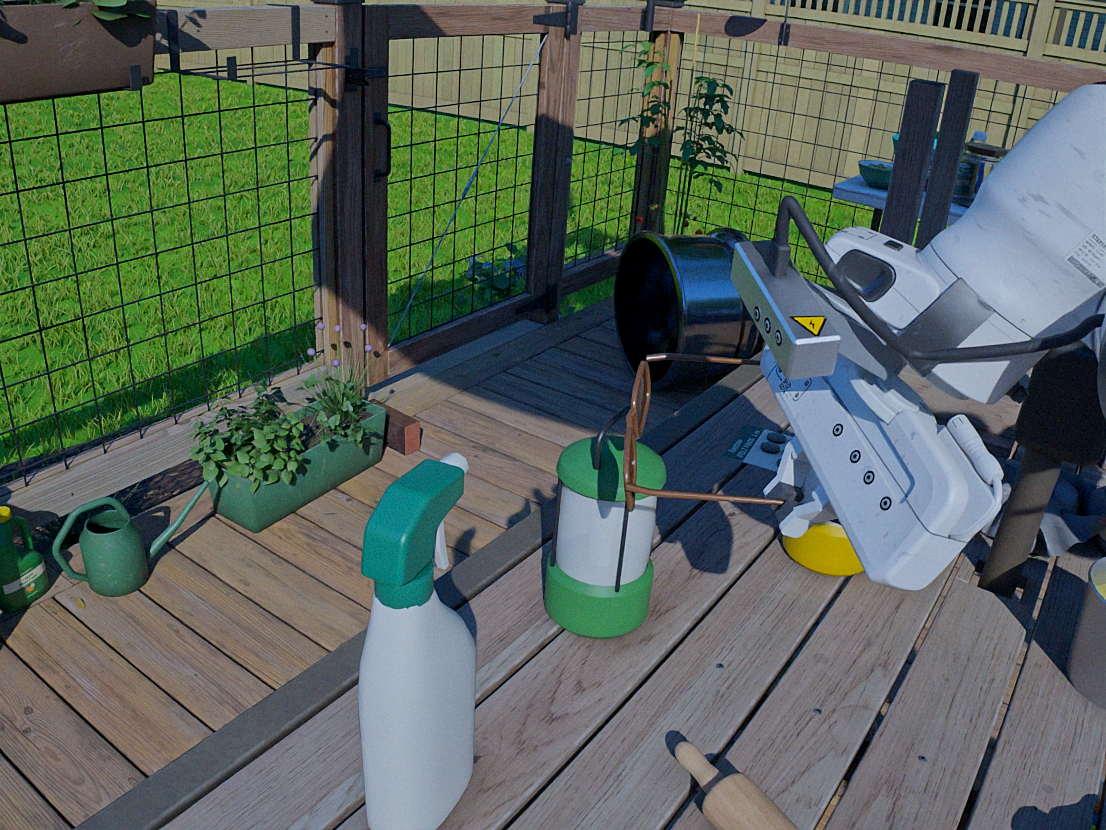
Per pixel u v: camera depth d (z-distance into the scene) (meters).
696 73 8.286
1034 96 6.731
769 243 0.488
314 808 0.612
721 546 0.941
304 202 6.345
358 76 2.263
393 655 0.523
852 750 0.696
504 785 0.646
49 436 3.202
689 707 0.731
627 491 0.600
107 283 4.709
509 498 2.357
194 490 2.272
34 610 1.808
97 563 1.826
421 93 10.215
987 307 0.449
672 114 3.694
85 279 4.723
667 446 1.128
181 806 0.602
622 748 0.686
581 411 2.831
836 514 0.519
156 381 3.697
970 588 0.899
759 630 0.824
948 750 0.699
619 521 0.747
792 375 0.438
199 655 1.746
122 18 1.548
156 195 6.293
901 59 3.066
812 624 0.846
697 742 0.696
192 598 1.897
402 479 0.517
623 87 8.762
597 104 8.993
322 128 2.291
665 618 0.831
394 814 0.574
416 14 2.399
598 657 0.778
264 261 5.162
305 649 1.792
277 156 7.628
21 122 8.739
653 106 3.175
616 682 0.752
